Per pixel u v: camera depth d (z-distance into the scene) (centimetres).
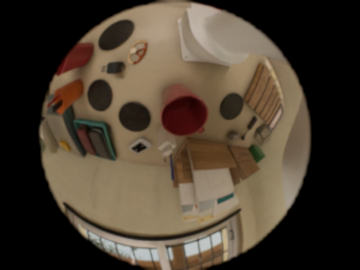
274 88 13.4
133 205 26.6
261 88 15.2
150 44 10.4
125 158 37.2
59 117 8.3
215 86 18.9
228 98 20.5
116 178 32.5
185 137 30.8
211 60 11.3
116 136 27.2
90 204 15.7
